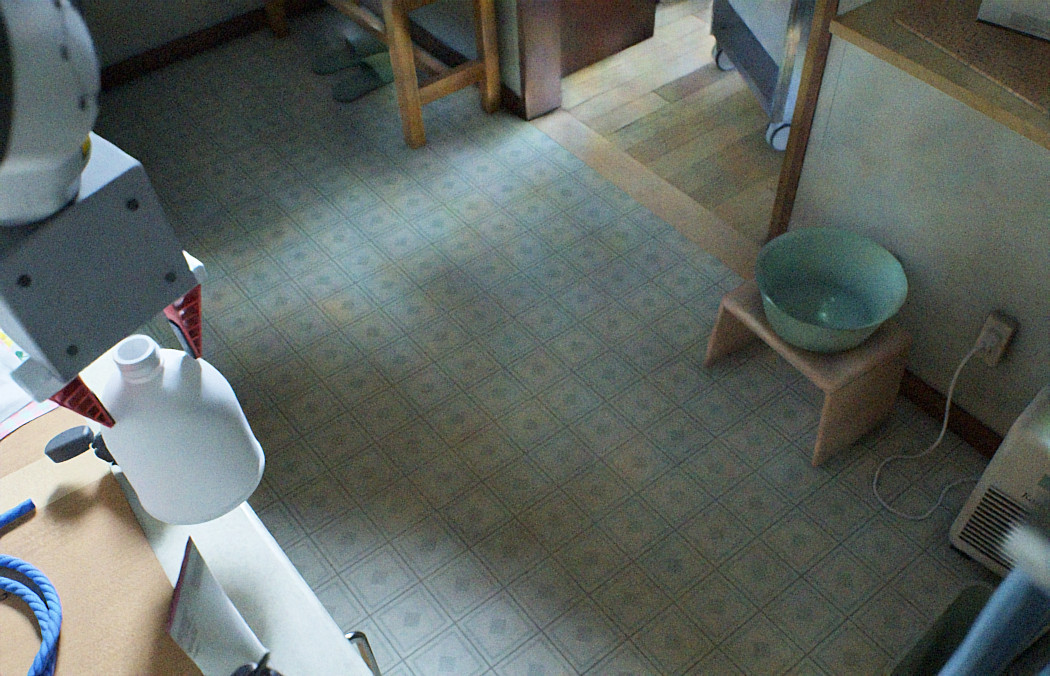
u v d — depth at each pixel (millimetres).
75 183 443
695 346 1874
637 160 2256
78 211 443
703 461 1695
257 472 645
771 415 1762
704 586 1537
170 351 590
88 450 732
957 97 1068
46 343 467
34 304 449
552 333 1898
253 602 655
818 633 1485
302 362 1851
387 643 1477
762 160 2253
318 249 2059
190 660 623
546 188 2191
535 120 2360
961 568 1556
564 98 2421
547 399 1789
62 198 437
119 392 565
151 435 566
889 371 1622
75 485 711
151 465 578
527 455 1705
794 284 1673
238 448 615
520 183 2203
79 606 647
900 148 1504
